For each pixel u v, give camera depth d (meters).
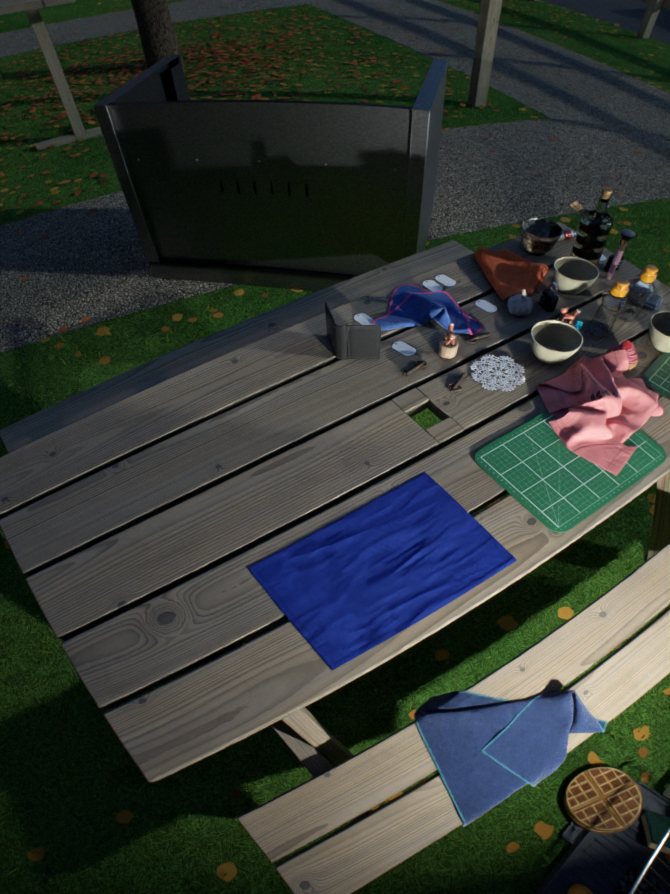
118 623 0.846
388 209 1.918
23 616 1.560
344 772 0.945
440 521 0.937
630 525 1.681
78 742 1.340
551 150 3.116
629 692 1.004
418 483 0.981
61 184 3.054
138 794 1.259
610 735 1.310
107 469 1.017
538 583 1.588
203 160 1.855
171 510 0.964
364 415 1.070
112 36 5.160
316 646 0.820
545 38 4.666
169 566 0.903
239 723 0.752
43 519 0.958
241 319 2.263
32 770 1.288
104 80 4.214
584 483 0.966
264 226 2.098
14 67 4.731
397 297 1.257
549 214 2.676
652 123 3.433
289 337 1.196
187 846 1.180
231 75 4.054
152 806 1.240
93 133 3.424
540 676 1.039
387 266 1.776
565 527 0.918
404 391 1.119
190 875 1.139
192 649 0.821
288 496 0.975
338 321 1.220
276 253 2.217
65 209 2.866
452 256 1.802
